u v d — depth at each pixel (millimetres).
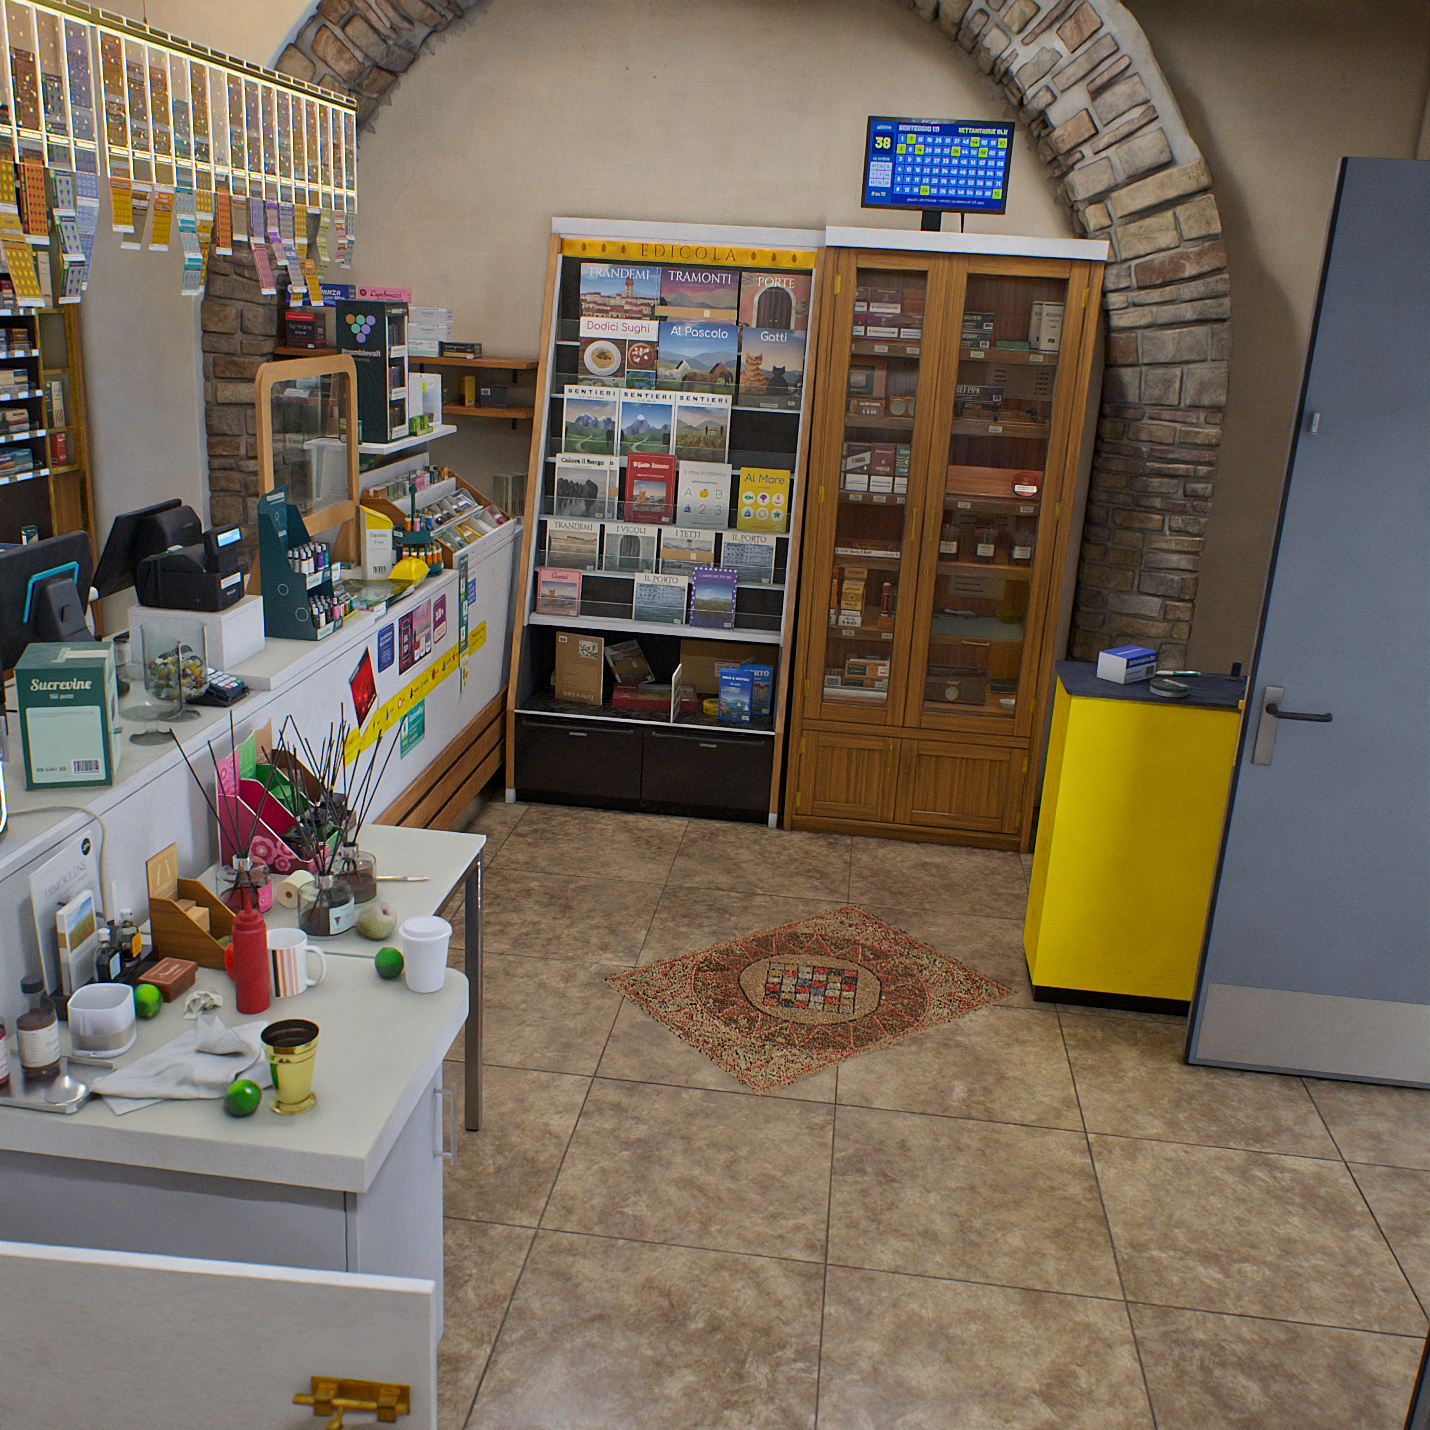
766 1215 3133
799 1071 3713
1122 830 3957
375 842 3110
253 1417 1558
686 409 5388
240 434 5534
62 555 3127
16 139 3031
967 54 5207
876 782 5255
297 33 5020
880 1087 3662
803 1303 2868
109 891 2618
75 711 2576
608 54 5359
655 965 4234
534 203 5552
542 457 5407
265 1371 1538
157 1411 1565
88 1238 2139
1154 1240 3122
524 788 5450
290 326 5538
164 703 3143
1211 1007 3785
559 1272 2918
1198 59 5128
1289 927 3693
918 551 4976
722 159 5421
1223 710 3823
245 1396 1550
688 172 5450
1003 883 4983
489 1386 2610
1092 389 5242
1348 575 3413
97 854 2564
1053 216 5341
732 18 5271
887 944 4459
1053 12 4708
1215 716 3831
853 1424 2570
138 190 3546
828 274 4739
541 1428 2521
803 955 4355
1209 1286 2985
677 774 5356
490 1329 2750
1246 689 3553
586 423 5441
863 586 5168
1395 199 3160
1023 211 5348
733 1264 2970
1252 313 5358
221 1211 2094
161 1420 1568
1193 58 5129
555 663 5929
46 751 2583
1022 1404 2638
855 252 4708
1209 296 4889
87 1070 2181
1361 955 3693
